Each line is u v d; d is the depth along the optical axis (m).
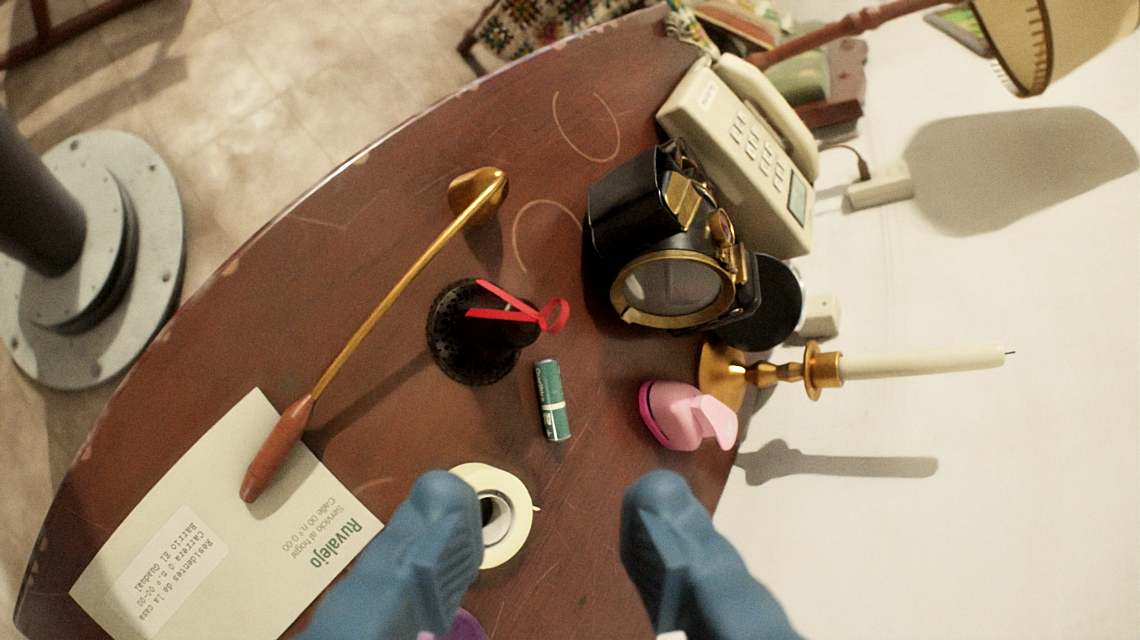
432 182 0.212
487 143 0.239
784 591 0.272
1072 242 0.236
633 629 0.274
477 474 0.191
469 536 0.104
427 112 0.212
